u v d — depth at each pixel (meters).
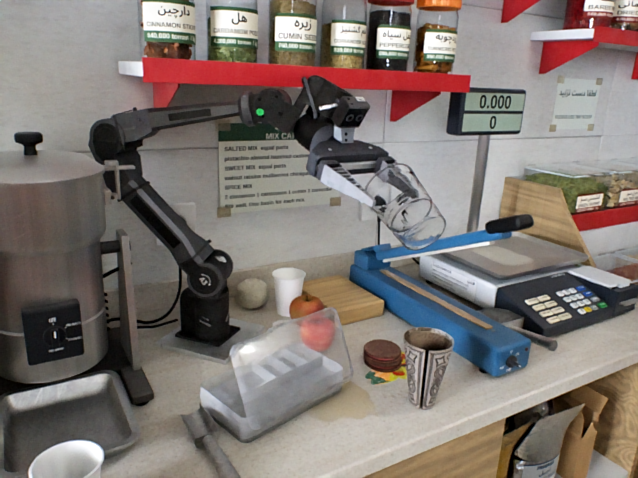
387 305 1.121
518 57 1.448
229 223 1.137
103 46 0.922
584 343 1.035
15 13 0.846
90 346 0.772
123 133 0.855
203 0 0.987
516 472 1.123
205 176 1.081
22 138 0.697
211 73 0.839
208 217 1.108
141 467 0.662
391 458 0.720
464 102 1.203
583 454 1.200
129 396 0.781
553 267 1.183
